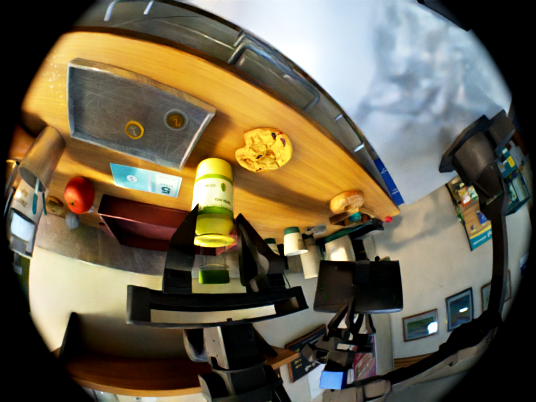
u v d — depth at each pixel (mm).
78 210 147
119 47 55
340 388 132
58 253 193
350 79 111
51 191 144
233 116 154
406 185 322
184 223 124
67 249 225
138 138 142
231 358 74
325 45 85
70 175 143
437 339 707
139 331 288
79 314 173
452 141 177
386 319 1269
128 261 369
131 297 62
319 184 296
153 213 267
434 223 1232
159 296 74
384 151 205
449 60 57
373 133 173
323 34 76
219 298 97
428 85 98
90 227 314
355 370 658
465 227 868
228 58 168
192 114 138
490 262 506
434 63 71
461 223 873
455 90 87
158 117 129
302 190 308
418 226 1393
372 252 1678
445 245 1065
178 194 261
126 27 67
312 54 92
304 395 419
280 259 144
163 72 94
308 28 73
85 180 156
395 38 65
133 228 351
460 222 903
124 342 234
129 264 367
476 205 781
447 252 1024
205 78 112
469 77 58
